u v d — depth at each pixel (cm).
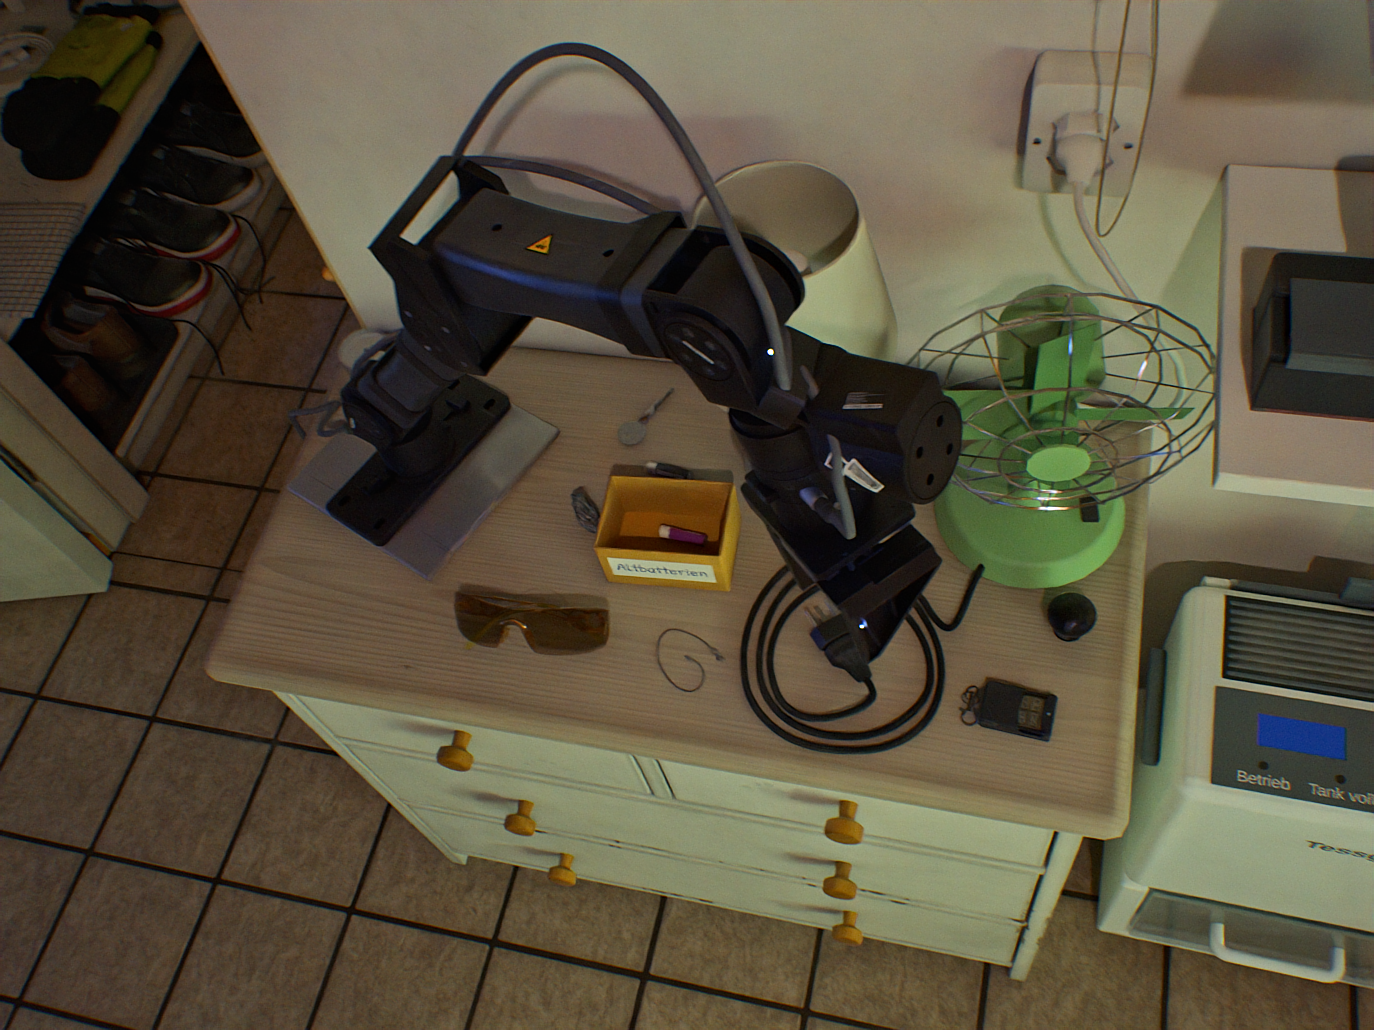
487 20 92.9
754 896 146.2
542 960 160.8
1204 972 149.2
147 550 204.0
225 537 203.2
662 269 67.2
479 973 161.1
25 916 173.8
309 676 109.9
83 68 193.9
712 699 103.3
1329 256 75.6
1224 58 81.5
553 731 104.5
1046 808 95.0
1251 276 82.8
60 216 187.6
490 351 85.0
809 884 136.2
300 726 183.3
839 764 98.9
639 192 104.7
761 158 98.3
